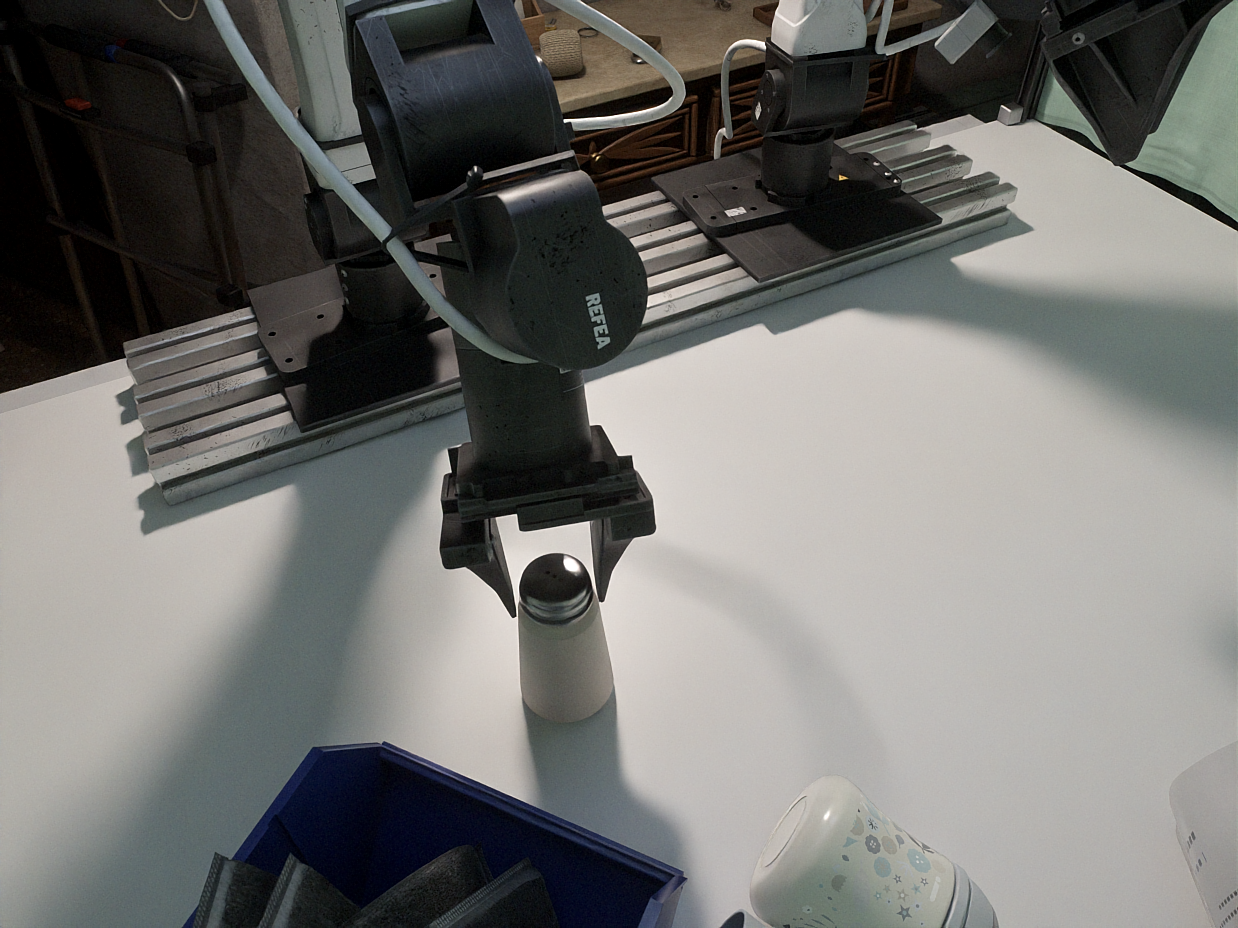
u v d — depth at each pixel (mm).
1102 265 886
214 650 615
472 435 445
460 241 385
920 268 891
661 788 540
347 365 742
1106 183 988
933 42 2047
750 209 866
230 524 691
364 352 747
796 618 619
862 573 643
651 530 426
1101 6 495
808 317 843
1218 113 919
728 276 821
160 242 1997
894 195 895
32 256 2383
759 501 692
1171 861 504
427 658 606
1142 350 798
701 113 1526
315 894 383
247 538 681
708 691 583
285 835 409
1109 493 687
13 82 1665
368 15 383
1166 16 468
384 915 395
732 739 560
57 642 623
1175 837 513
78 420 776
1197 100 932
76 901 506
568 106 1382
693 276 826
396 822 483
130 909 502
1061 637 603
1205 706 566
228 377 745
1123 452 716
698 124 1537
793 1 749
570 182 349
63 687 599
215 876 363
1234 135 914
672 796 537
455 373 731
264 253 1815
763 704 576
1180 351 796
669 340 826
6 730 579
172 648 617
